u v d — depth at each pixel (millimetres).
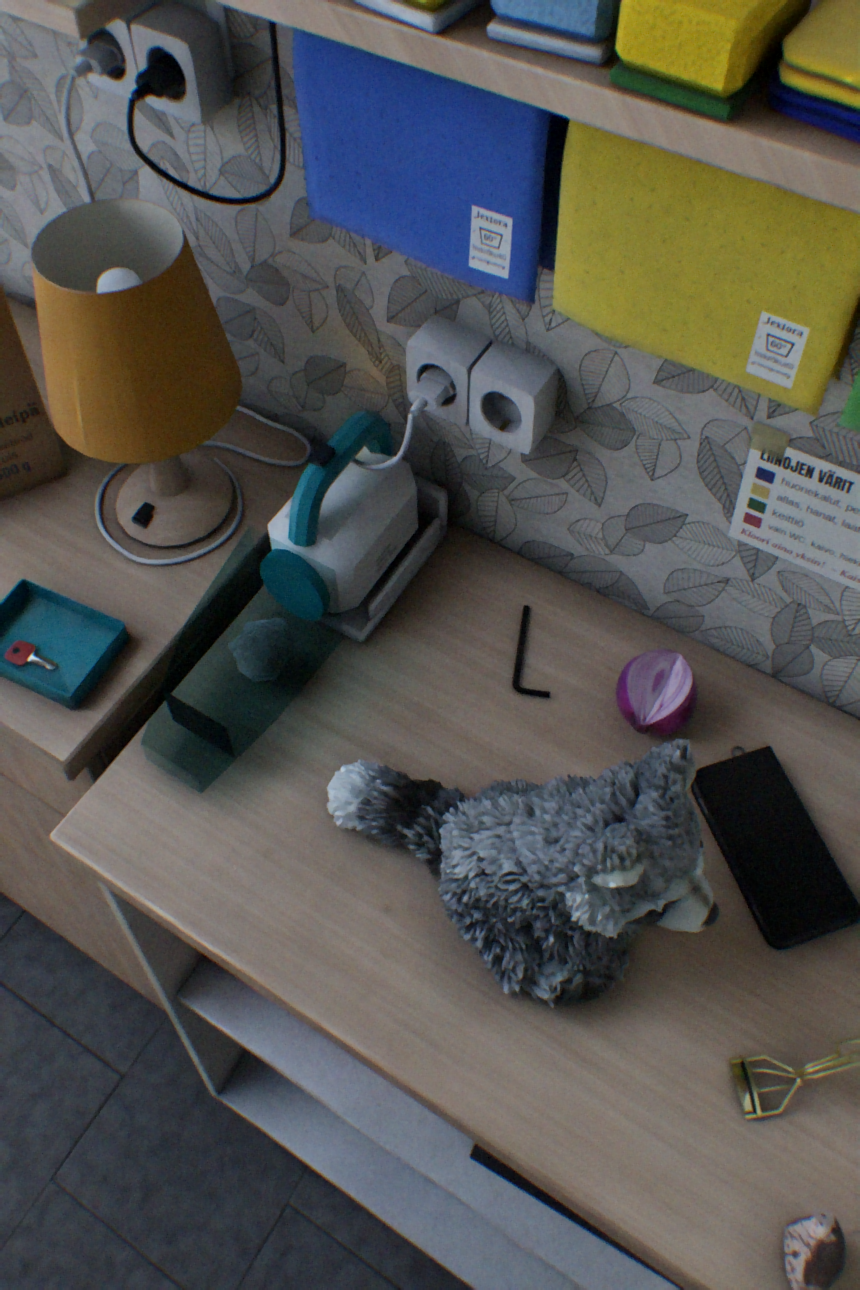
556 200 711
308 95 716
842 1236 680
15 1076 1571
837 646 924
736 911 860
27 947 1683
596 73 503
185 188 882
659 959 837
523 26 514
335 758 943
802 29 471
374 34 541
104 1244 1445
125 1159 1505
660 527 947
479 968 834
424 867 883
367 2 537
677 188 615
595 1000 819
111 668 974
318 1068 1173
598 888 705
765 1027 807
